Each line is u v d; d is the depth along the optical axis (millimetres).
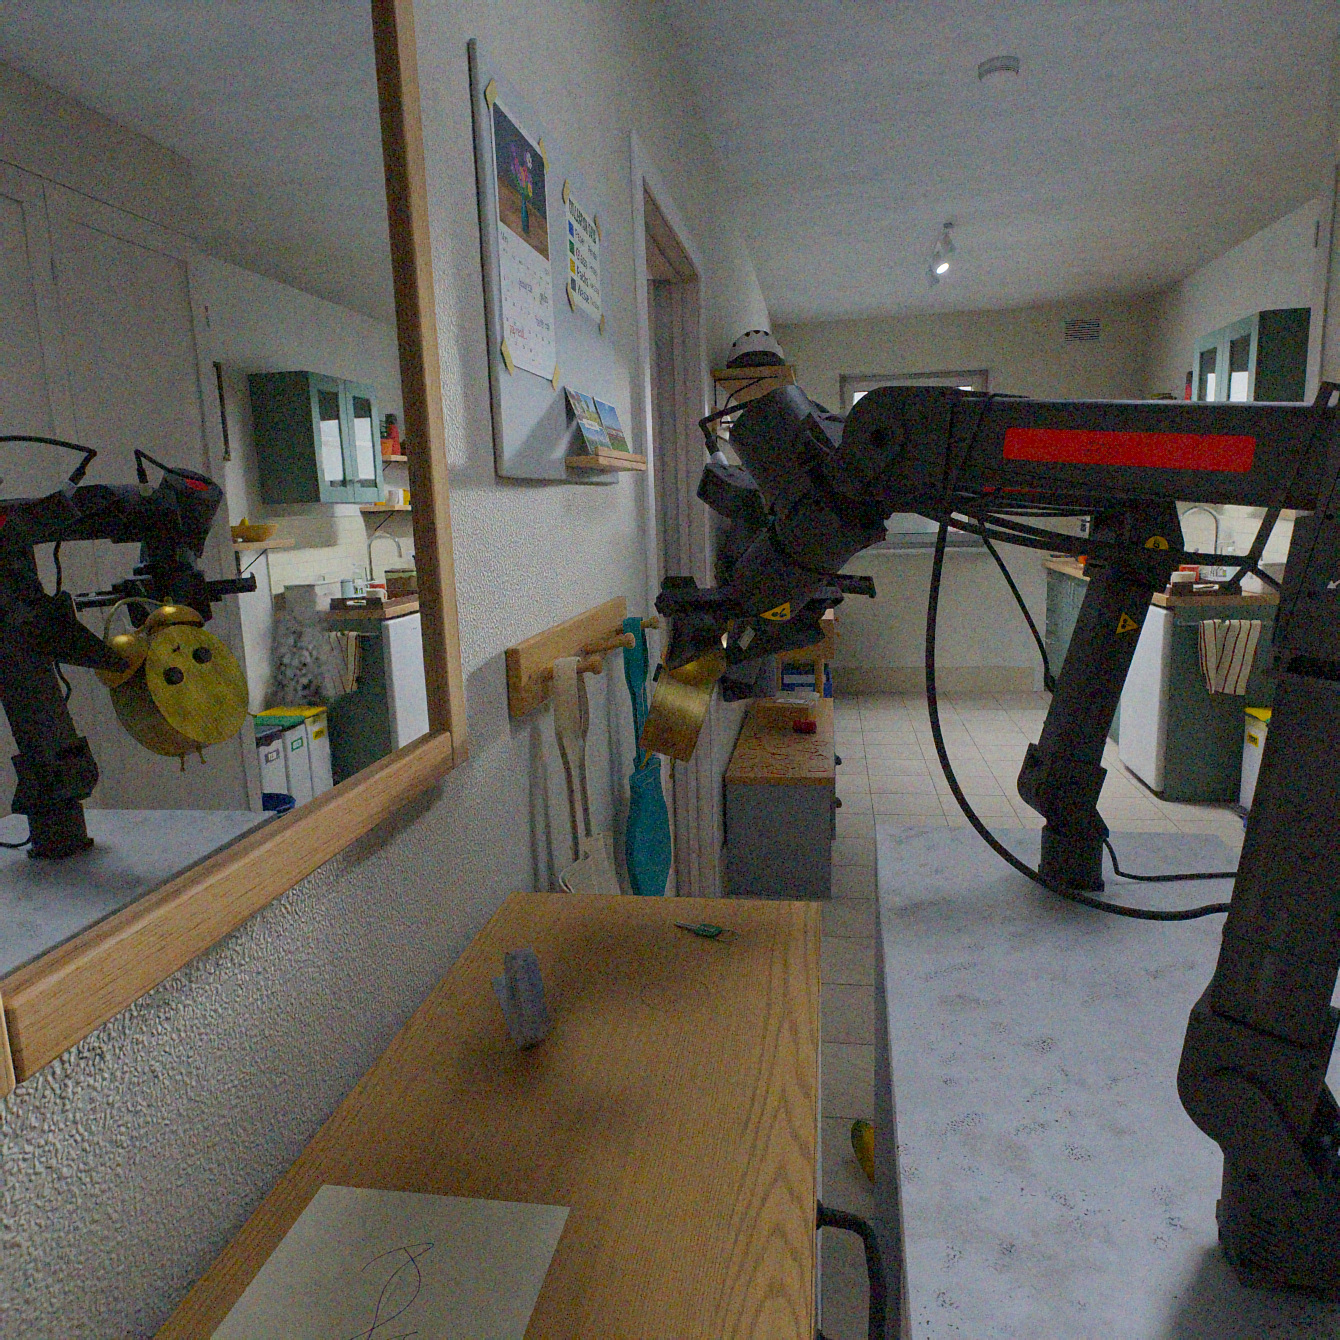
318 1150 662
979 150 3314
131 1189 522
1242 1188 505
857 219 4091
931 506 925
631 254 1862
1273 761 464
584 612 1465
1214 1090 492
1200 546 5245
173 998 556
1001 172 3551
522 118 1163
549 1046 779
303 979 693
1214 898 974
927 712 6101
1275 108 3032
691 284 2800
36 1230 459
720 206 3410
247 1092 626
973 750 5168
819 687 4724
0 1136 440
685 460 2881
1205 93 2896
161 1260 545
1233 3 2357
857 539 609
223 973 602
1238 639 3993
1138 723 4456
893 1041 740
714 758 3050
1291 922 469
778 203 3830
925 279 5289
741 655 768
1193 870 1046
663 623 2947
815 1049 762
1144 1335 476
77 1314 484
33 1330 457
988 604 6584
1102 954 866
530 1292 535
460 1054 772
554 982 883
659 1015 820
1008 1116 647
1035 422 514
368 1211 601
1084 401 500
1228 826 3893
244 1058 623
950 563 6577
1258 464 449
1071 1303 497
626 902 1055
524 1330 510
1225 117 3092
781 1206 594
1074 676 975
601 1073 740
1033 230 4364
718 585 3284
